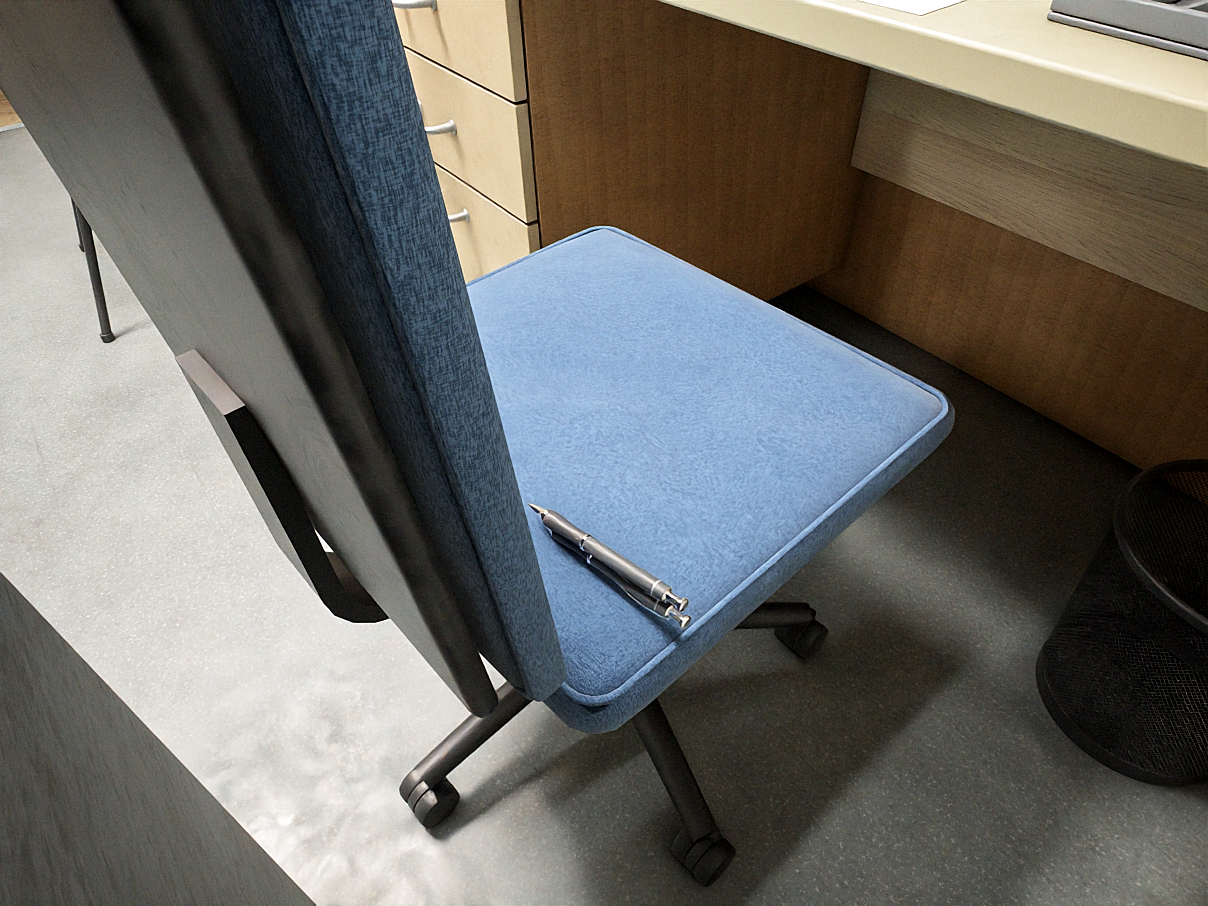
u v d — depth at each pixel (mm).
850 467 593
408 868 818
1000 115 1098
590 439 612
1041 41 433
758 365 682
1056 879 798
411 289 223
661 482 575
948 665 976
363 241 212
